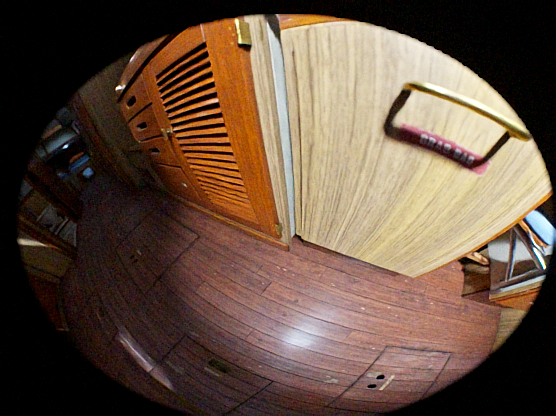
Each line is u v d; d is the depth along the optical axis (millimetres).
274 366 284
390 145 130
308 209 305
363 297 452
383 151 141
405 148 122
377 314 397
